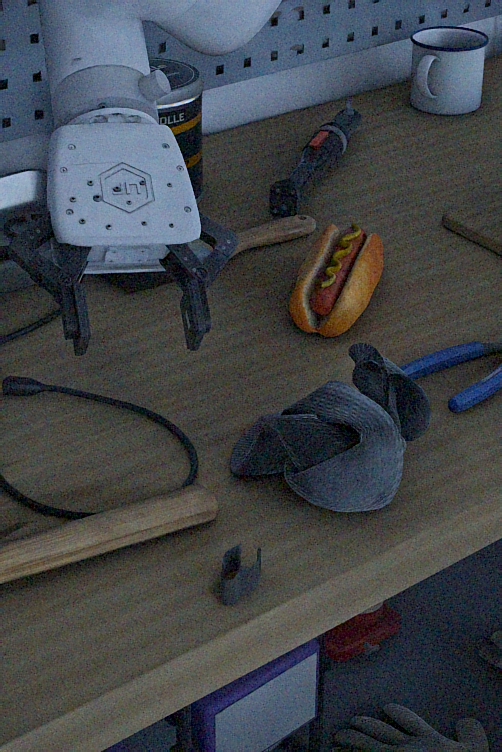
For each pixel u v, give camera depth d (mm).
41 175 1540
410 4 1833
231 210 1545
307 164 1573
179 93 1481
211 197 1574
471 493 1098
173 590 997
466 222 1488
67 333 1055
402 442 1073
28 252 1075
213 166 1650
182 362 1266
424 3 1847
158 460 1134
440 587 2145
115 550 1035
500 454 1144
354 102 1833
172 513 1037
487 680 1973
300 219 1498
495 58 1985
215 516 1055
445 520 1068
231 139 1722
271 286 1392
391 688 1959
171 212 1089
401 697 1944
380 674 1983
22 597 990
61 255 1108
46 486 1103
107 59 1125
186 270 1091
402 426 1153
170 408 1201
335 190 1592
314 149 1601
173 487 1103
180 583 1003
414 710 1923
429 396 1219
